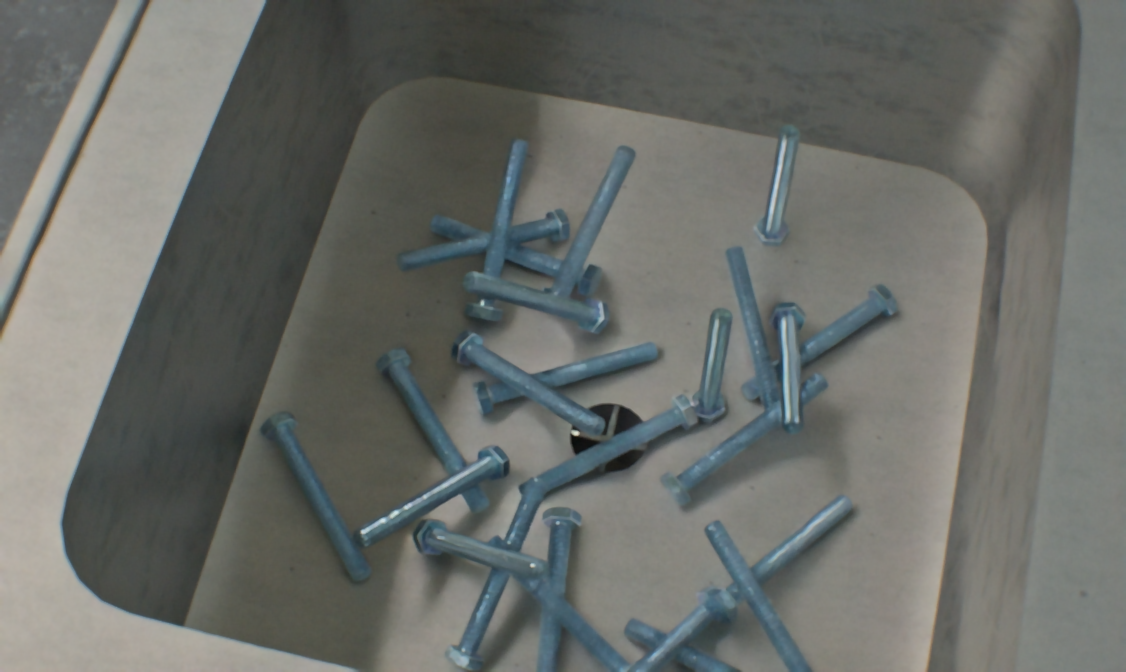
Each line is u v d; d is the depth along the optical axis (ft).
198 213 2.353
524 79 3.032
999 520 2.318
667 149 3.013
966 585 2.484
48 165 2.281
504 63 3.017
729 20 2.787
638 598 2.631
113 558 2.284
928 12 2.651
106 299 2.200
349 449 2.751
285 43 2.572
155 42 2.400
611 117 3.030
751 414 2.777
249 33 2.405
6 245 2.222
